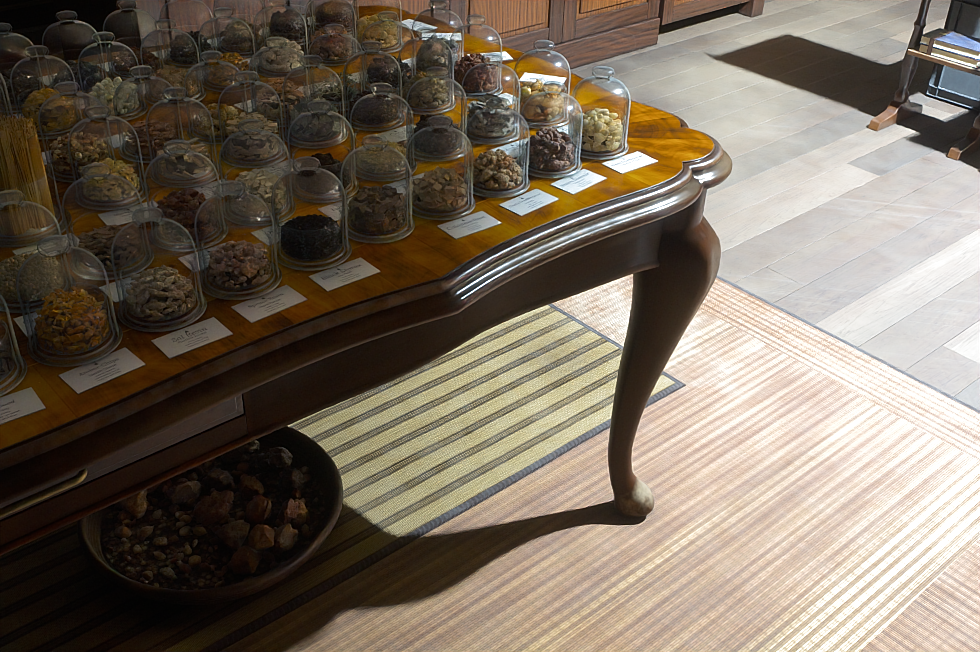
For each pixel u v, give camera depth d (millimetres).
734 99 3909
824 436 2271
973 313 2716
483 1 3694
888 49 4437
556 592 1881
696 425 2289
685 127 1698
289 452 2106
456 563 1932
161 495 1997
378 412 2286
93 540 1880
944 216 3168
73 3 3213
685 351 2523
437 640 1784
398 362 1377
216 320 1185
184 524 1930
